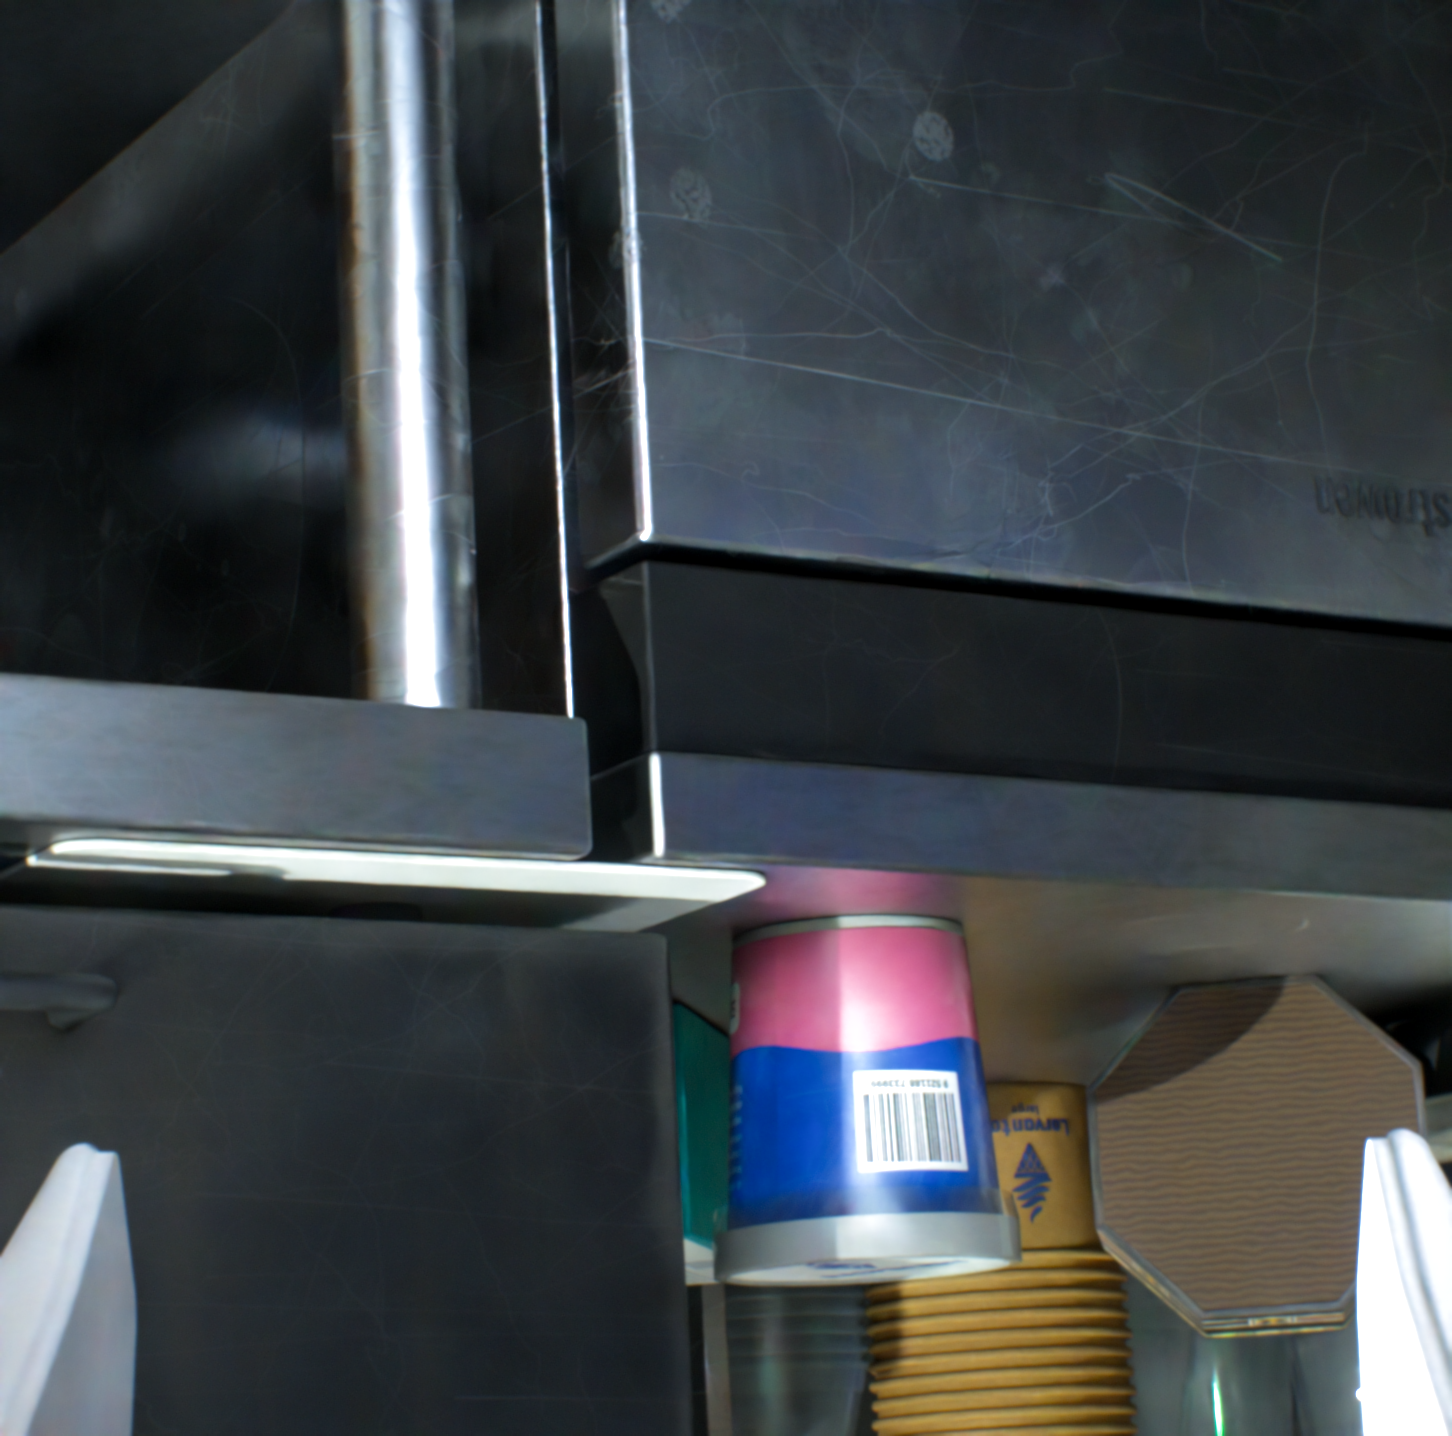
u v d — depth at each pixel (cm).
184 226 147.5
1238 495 129.2
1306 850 127.1
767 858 116.3
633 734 116.7
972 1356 166.0
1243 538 129.0
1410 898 129.1
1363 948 138.3
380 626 114.6
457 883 114.9
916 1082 124.5
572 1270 113.7
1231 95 132.7
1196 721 126.6
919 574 122.2
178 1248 107.6
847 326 122.3
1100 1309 167.8
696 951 131.0
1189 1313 142.1
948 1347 166.7
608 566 119.2
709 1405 169.1
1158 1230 141.7
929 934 126.4
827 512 120.5
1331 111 135.0
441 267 117.2
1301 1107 142.2
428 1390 110.6
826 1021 124.8
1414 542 132.9
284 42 140.8
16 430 161.1
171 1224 107.6
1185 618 127.3
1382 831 129.0
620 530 118.0
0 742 104.4
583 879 115.4
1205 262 130.6
